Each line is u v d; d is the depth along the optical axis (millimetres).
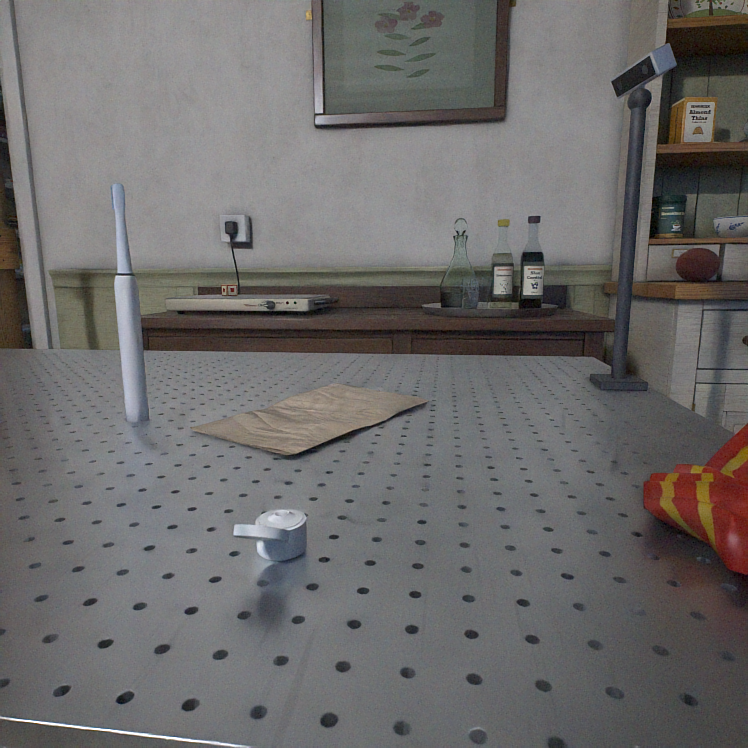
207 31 1630
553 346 1219
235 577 267
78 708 186
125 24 1655
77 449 470
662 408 604
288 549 282
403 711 184
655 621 231
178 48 1649
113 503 356
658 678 199
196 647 217
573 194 1586
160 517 335
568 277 1613
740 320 1126
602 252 1604
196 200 1725
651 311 1280
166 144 1705
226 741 173
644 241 1363
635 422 547
